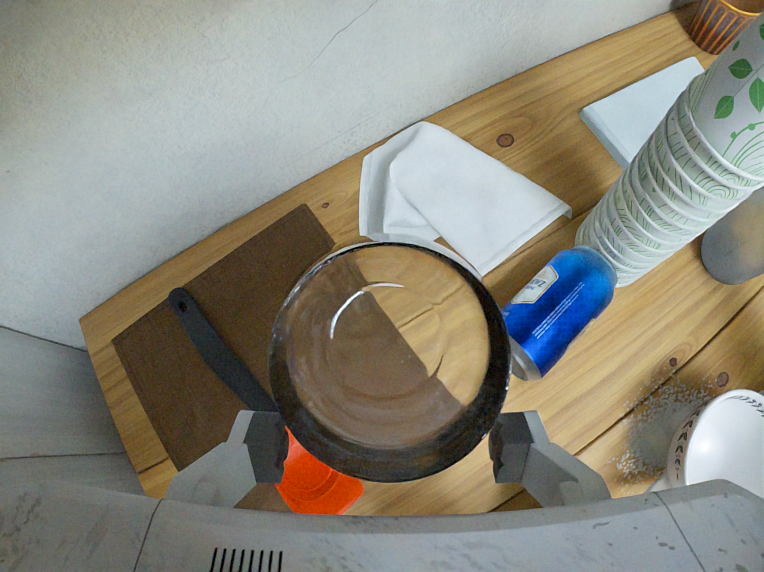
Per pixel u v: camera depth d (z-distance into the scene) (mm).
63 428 392
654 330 415
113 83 255
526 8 411
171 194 384
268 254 456
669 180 266
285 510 382
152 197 372
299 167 460
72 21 202
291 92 361
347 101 409
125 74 255
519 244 446
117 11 215
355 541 91
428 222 442
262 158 415
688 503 92
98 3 203
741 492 91
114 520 89
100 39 223
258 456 132
